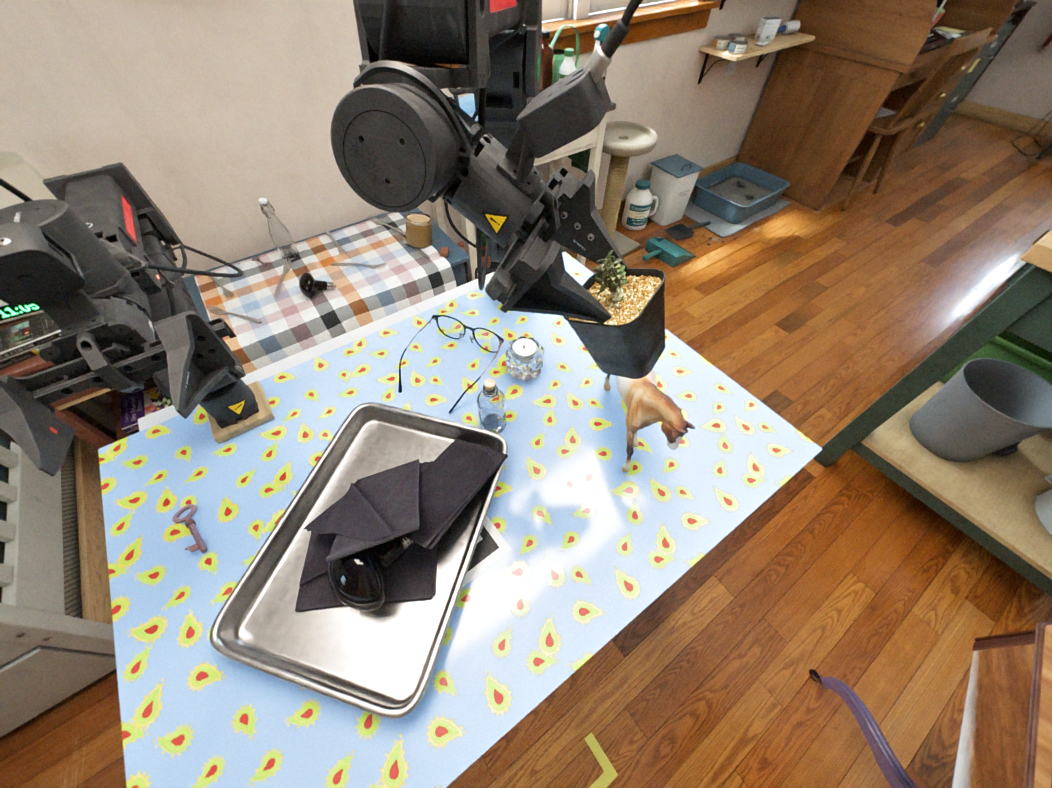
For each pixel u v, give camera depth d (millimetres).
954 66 2150
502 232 304
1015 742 524
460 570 460
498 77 447
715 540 513
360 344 716
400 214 1639
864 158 2464
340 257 1460
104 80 1045
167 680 422
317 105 1332
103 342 322
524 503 541
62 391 311
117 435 1384
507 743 1043
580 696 1102
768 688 1115
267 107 1263
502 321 754
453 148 249
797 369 1818
